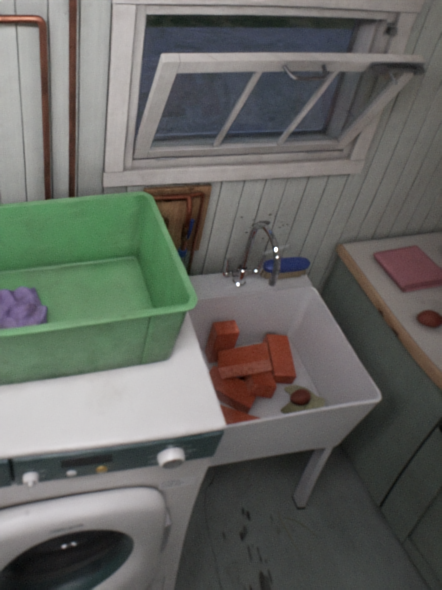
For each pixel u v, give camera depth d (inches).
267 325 74.06
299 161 66.71
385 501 72.01
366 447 73.38
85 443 34.98
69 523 38.51
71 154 56.80
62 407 37.43
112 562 46.97
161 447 36.64
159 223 44.61
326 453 65.04
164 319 37.23
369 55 49.90
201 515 72.45
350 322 76.38
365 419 72.85
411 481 66.70
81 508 38.95
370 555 72.82
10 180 61.08
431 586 69.39
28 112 56.11
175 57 46.27
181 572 67.84
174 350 42.61
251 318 72.44
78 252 50.21
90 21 51.25
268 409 65.83
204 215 68.95
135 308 46.26
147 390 39.12
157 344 39.38
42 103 53.86
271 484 76.56
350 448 77.08
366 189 72.55
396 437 67.30
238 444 56.27
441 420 60.54
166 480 41.39
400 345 64.84
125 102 56.63
